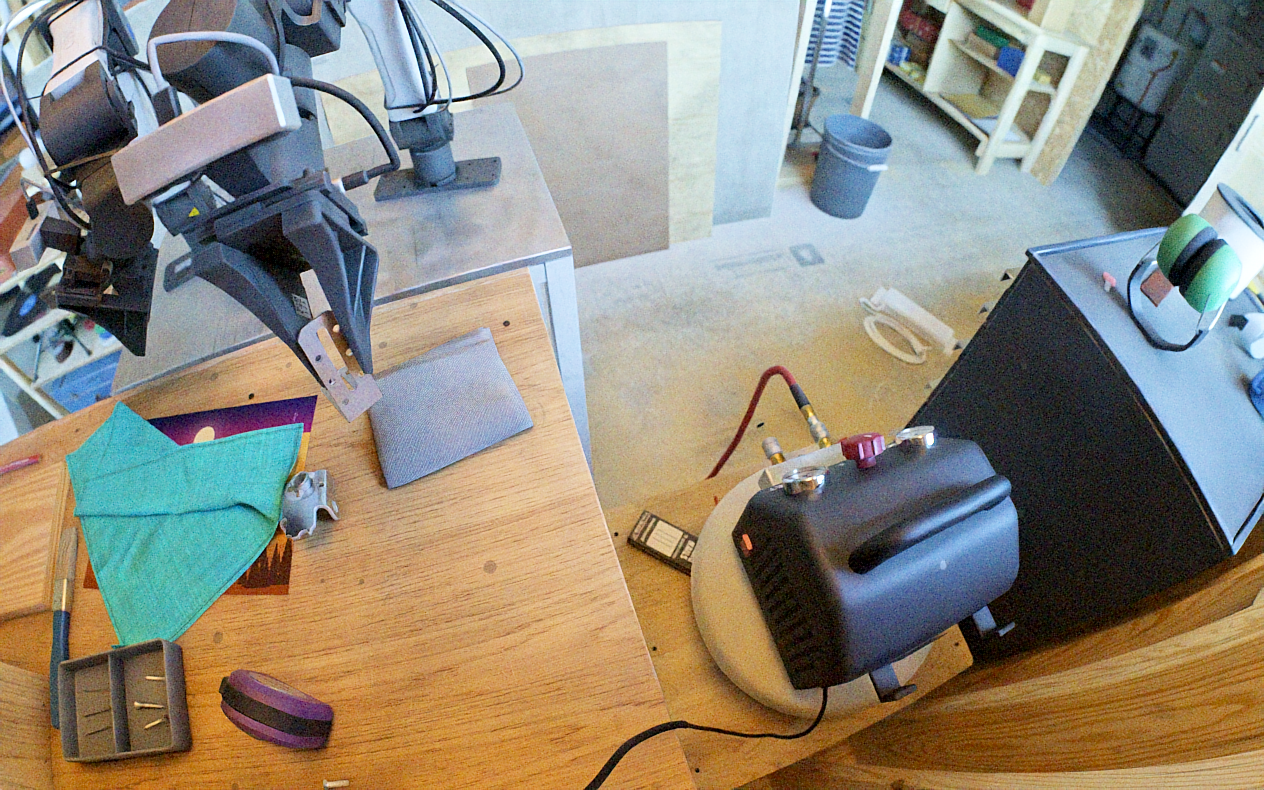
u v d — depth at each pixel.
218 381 0.514
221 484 0.433
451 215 0.705
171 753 0.299
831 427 1.541
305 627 0.378
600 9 1.295
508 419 0.469
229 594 0.386
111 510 0.408
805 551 0.487
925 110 2.842
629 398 1.590
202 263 0.211
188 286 0.644
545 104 1.445
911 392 1.618
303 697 0.317
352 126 1.299
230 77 0.190
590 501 0.451
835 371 1.656
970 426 0.750
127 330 0.397
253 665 0.355
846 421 1.553
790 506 0.523
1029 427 0.628
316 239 0.233
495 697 0.360
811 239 2.017
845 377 1.643
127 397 0.500
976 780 0.361
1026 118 2.405
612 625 0.394
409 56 0.519
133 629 0.353
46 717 0.279
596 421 1.543
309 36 0.249
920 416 0.870
